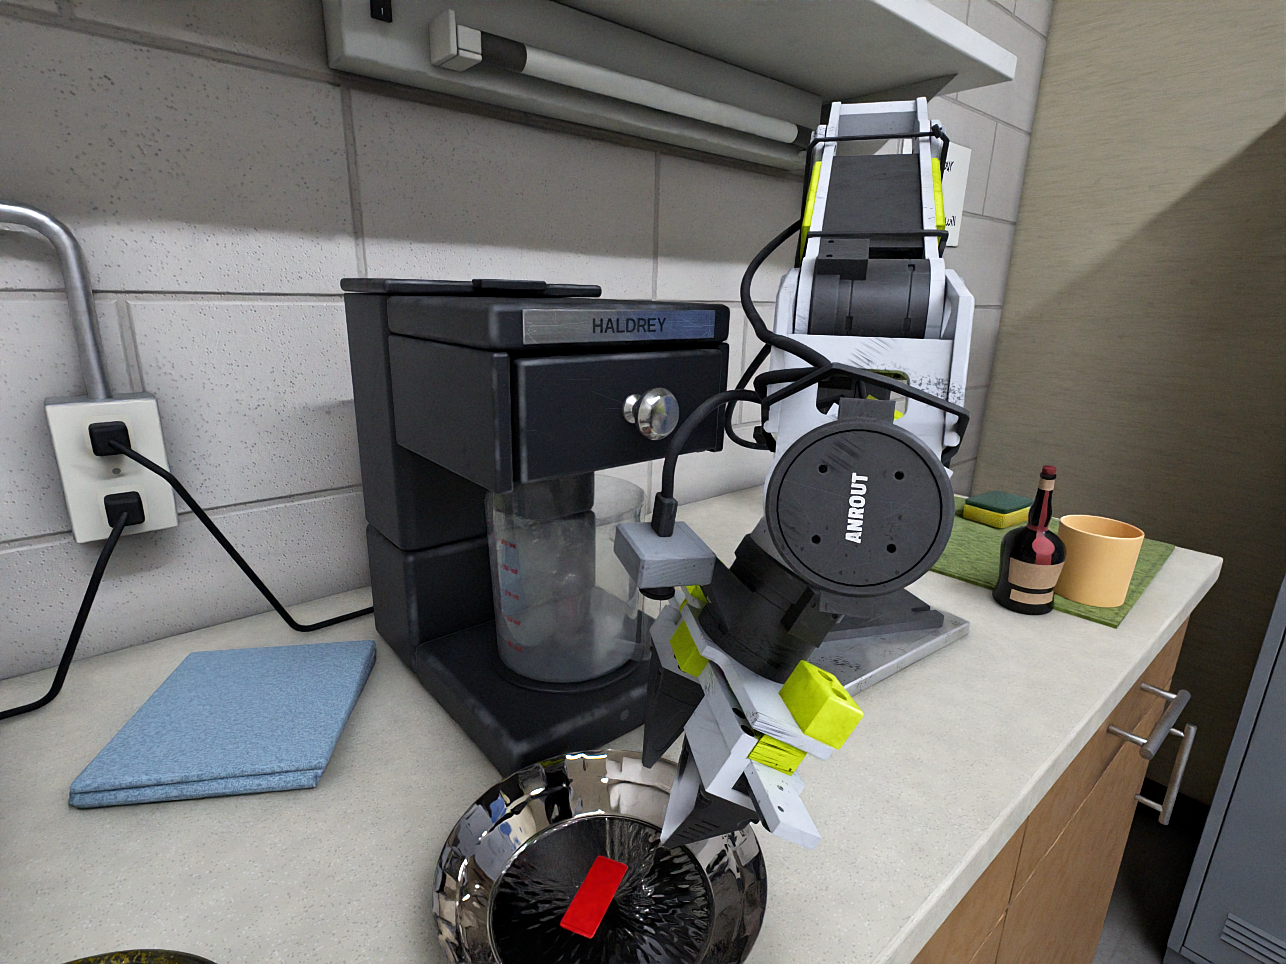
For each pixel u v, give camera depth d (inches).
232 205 23.31
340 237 25.80
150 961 9.81
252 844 15.72
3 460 20.92
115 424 20.35
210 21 21.81
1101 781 29.84
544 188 31.00
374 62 23.47
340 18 22.52
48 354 21.05
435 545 21.79
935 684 22.92
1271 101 50.03
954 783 18.23
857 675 22.32
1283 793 42.43
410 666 22.53
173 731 18.27
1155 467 59.24
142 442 21.53
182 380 23.51
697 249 38.14
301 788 17.51
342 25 22.56
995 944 23.00
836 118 17.61
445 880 13.74
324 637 25.10
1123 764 33.01
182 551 24.69
